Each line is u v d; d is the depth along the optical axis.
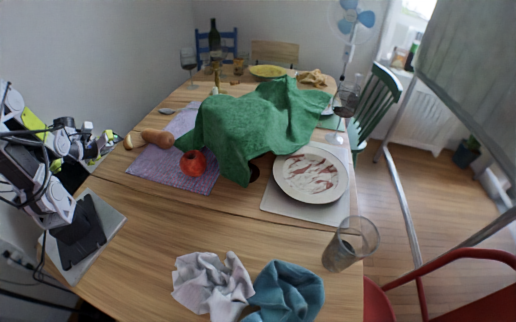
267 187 0.500
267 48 1.438
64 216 0.297
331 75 1.712
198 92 0.880
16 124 0.221
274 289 0.310
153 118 0.725
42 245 0.304
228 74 1.043
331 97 0.814
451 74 0.708
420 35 1.315
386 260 1.047
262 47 1.438
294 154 0.562
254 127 0.420
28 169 0.231
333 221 0.434
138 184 0.495
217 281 0.324
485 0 0.429
